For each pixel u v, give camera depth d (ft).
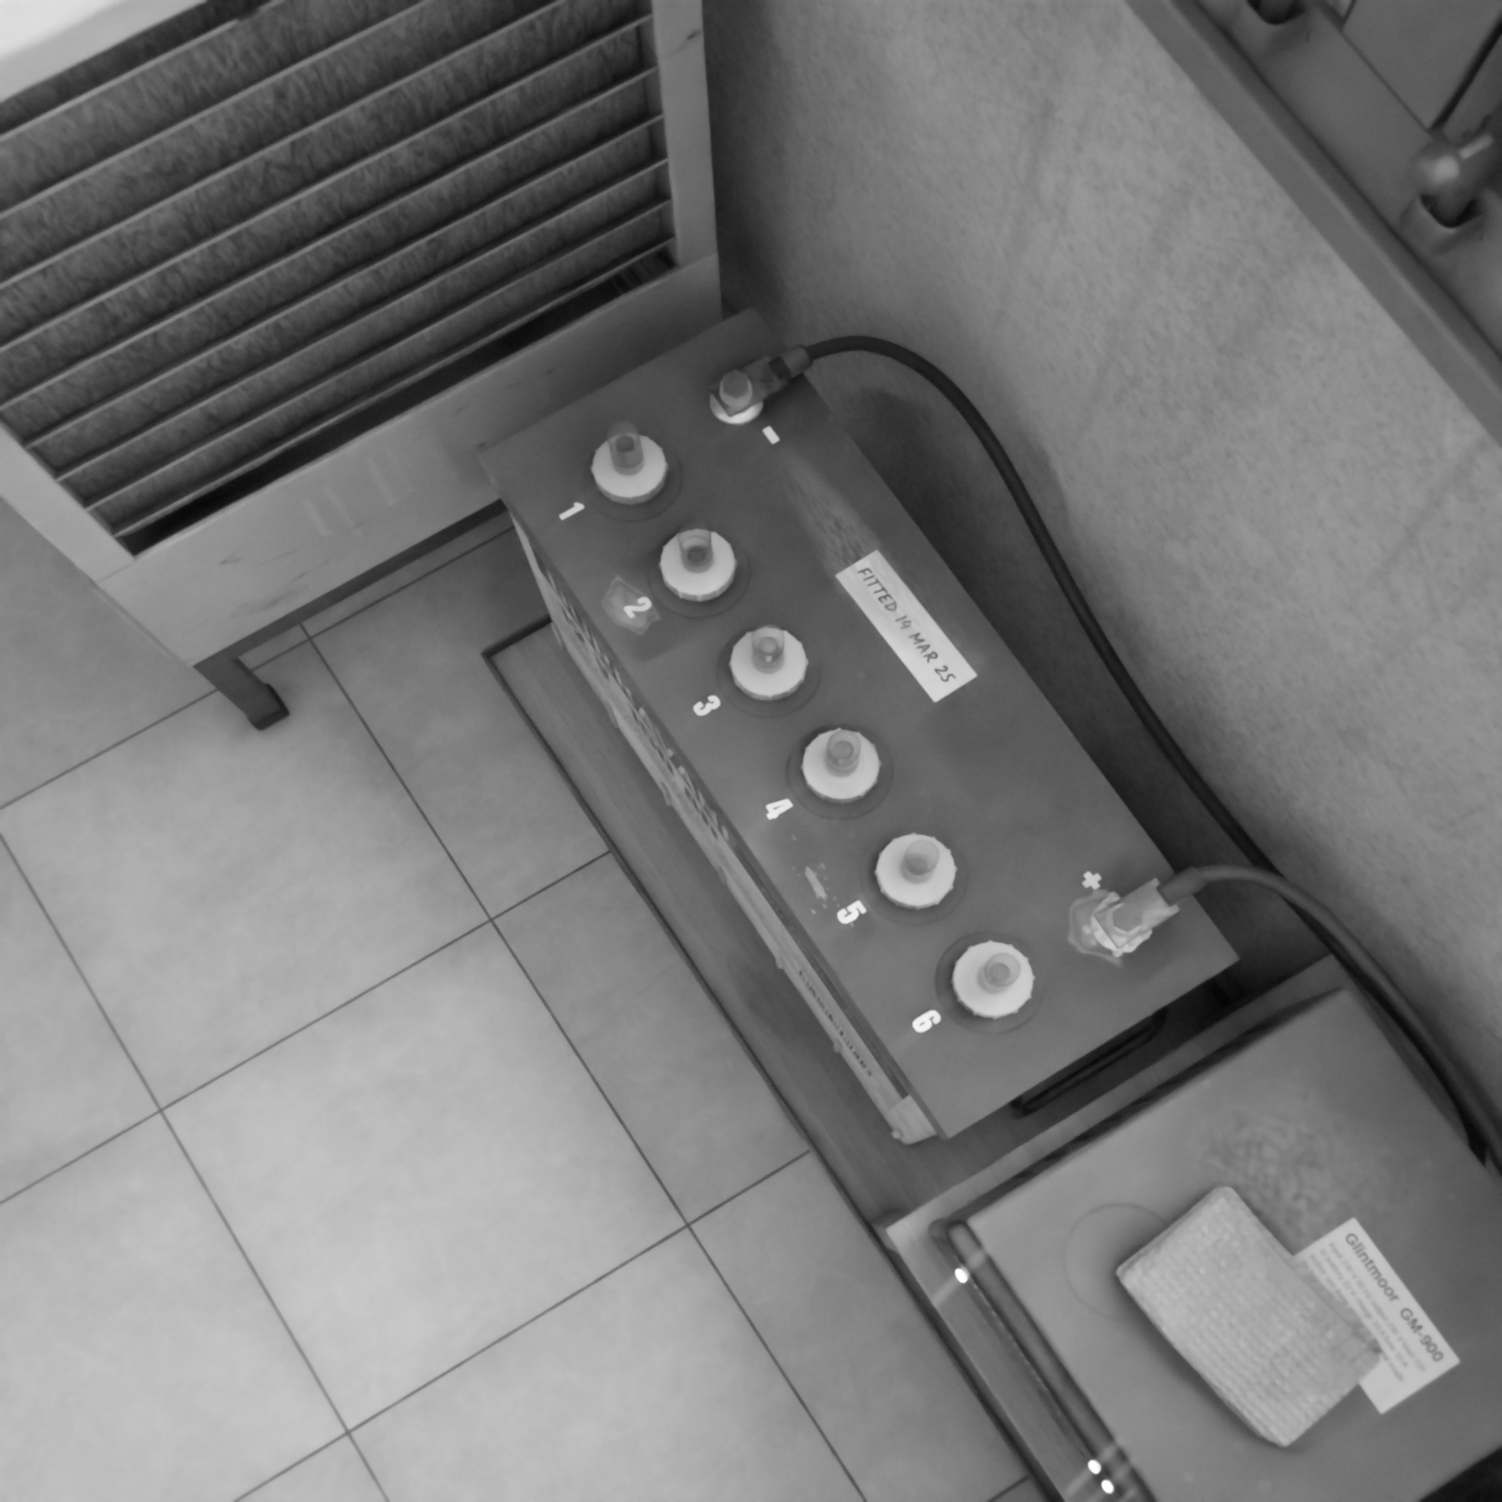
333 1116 4.892
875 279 3.939
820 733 3.461
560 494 3.650
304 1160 4.863
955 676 3.549
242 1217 4.827
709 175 3.808
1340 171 2.248
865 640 3.570
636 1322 4.755
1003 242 3.235
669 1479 4.658
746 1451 4.674
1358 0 2.040
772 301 4.733
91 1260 4.801
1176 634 3.595
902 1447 4.674
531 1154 4.864
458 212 3.538
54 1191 4.846
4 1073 4.925
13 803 5.113
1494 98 1.940
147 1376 4.728
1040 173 2.949
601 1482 4.657
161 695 5.190
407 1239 4.810
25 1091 4.913
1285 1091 3.250
